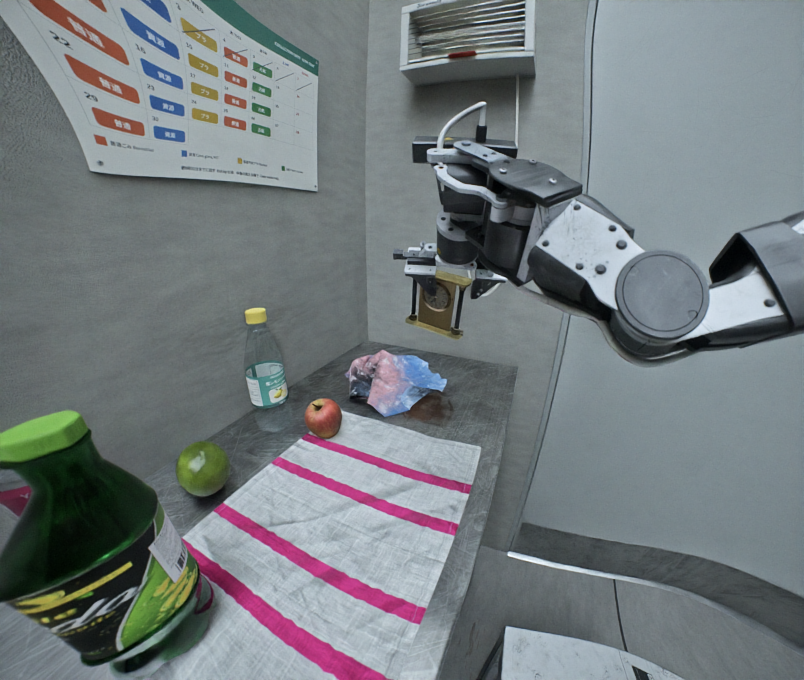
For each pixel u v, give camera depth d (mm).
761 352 516
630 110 492
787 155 415
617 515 787
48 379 238
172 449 385
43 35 216
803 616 653
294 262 590
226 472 332
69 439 116
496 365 751
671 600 746
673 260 148
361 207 780
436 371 712
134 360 324
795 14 383
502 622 752
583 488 807
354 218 759
